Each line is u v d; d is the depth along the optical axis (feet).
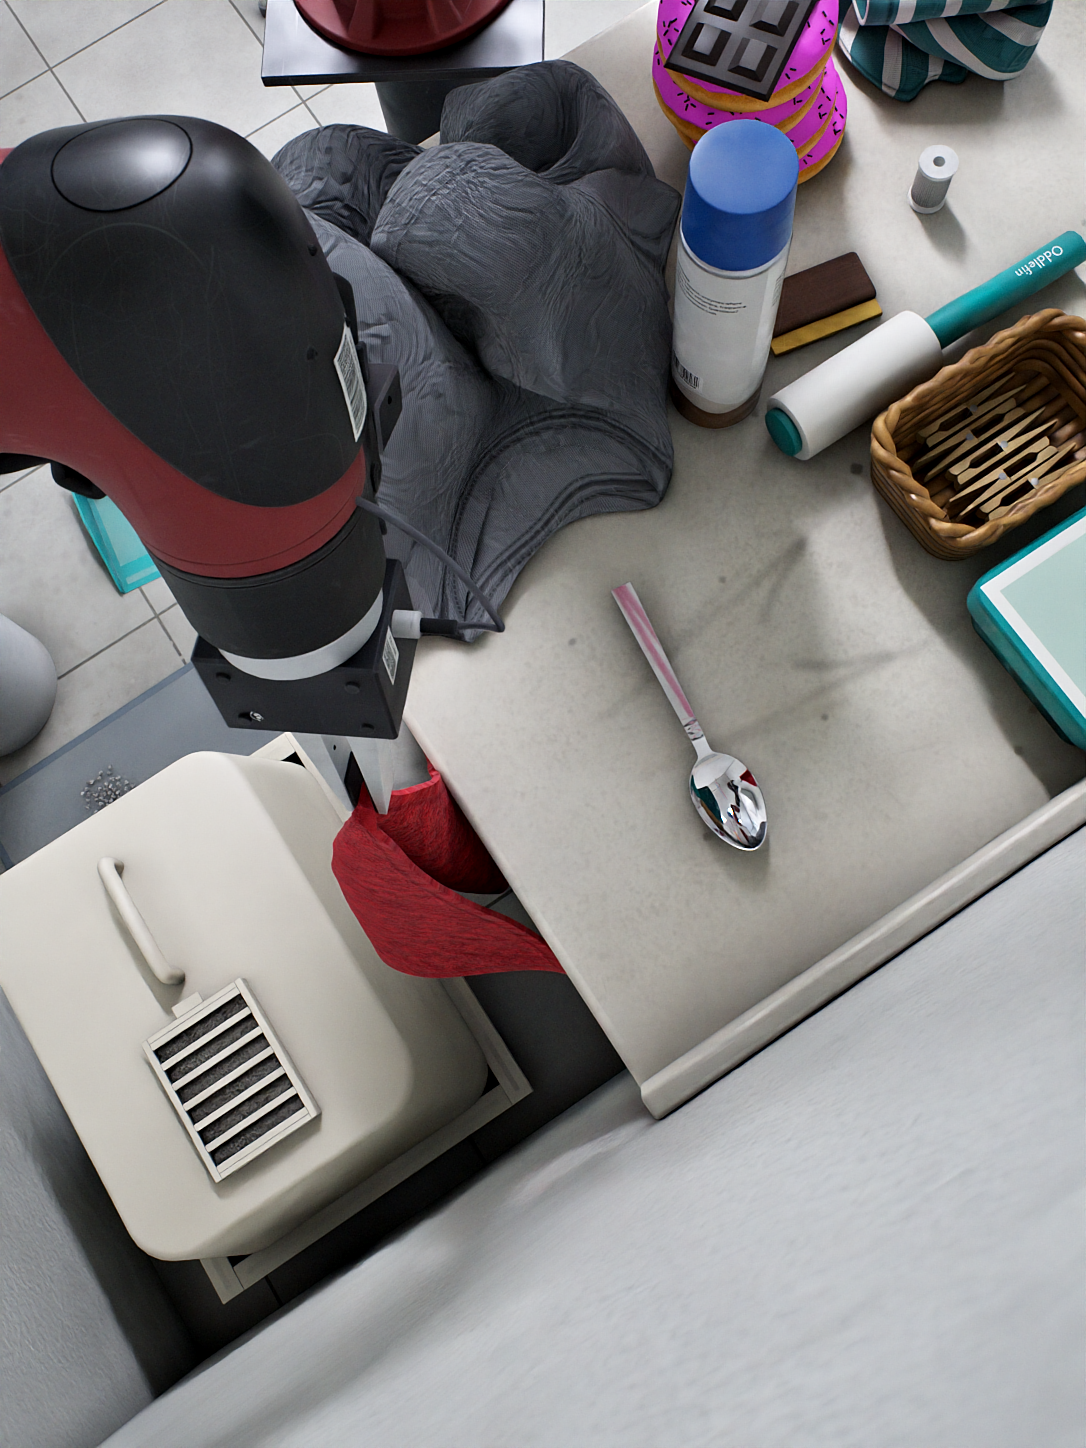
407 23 3.405
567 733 2.491
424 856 2.476
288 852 4.137
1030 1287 0.470
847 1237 0.692
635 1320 0.834
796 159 1.941
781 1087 1.463
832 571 2.531
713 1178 1.169
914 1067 1.040
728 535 2.565
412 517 2.480
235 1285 4.658
